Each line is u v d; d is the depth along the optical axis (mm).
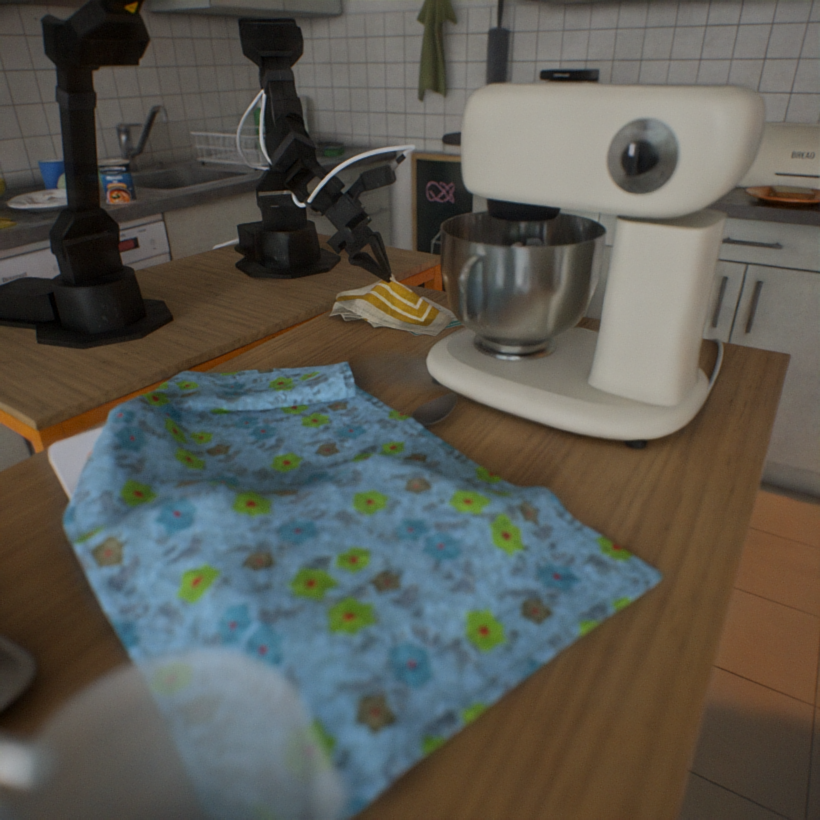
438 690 425
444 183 2915
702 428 734
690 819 1231
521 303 737
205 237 2209
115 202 1922
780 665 1536
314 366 886
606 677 443
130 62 844
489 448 702
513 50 2528
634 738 403
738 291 1929
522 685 438
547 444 708
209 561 499
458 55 2649
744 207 1796
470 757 394
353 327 1022
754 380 839
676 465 669
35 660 462
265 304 1147
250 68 2911
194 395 771
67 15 2198
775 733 1383
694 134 586
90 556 494
